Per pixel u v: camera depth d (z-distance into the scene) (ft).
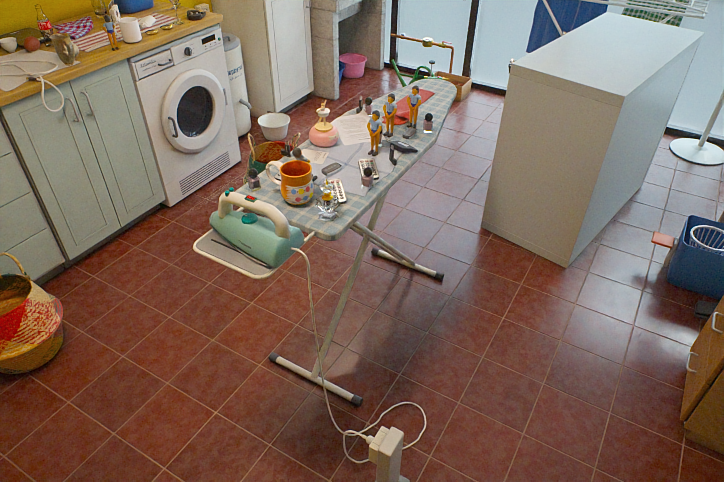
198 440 6.254
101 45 7.901
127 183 8.712
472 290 8.239
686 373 7.075
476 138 11.994
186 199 10.031
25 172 7.293
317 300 8.035
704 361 6.203
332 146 5.826
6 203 7.103
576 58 7.766
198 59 9.149
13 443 6.199
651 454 6.185
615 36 8.530
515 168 8.400
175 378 6.921
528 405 6.671
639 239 9.259
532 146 8.009
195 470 5.974
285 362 7.022
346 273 8.505
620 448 6.238
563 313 7.888
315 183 5.247
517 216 8.823
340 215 4.857
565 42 8.287
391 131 5.994
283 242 4.228
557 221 8.342
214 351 7.268
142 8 9.260
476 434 6.355
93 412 6.525
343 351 7.301
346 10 13.611
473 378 6.975
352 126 6.193
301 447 6.201
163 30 8.507
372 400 6.701
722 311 6.261
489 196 9.021
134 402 6.640
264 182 5.264
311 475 5.945
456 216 9.714
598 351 7.345
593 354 7.310
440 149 11.594
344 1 12.137
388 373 7.021
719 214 9.856
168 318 7.729
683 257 8.005
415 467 6.031
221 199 4.380
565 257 8.565
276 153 9.865
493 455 6.152
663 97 8.523
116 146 8.292
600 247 9.079
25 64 7.351
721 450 6.173
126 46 7.936
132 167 8.691
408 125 6.190
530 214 8.627
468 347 7.373
